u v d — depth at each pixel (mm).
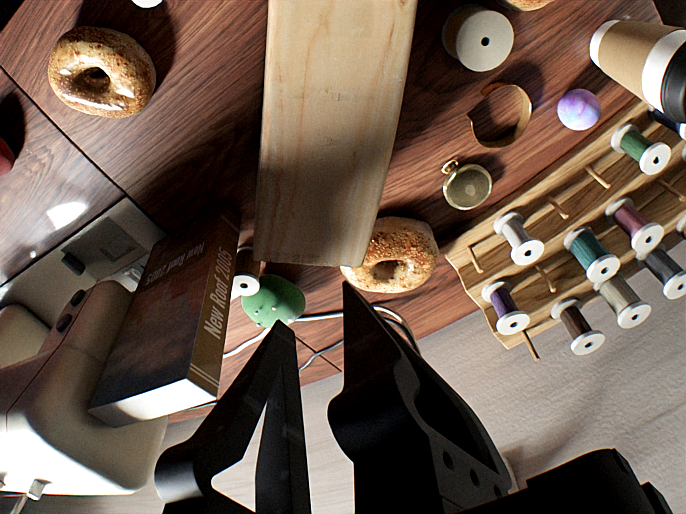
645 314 209
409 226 329
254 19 320
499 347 326
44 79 374
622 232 257
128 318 301
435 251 319
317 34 224
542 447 219
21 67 375
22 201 430
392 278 334
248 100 341
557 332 290
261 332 426
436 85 307
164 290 301
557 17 271
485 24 258
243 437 99
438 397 84
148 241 407
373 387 70
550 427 227
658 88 188
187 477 83
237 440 97
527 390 269
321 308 398
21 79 379
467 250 328
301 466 100
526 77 289
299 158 249
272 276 373
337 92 232
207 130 356
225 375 466
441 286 363
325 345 416
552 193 300
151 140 370
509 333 269
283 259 275
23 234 448
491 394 292
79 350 263
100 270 437
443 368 354
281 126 244
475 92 302
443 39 292
